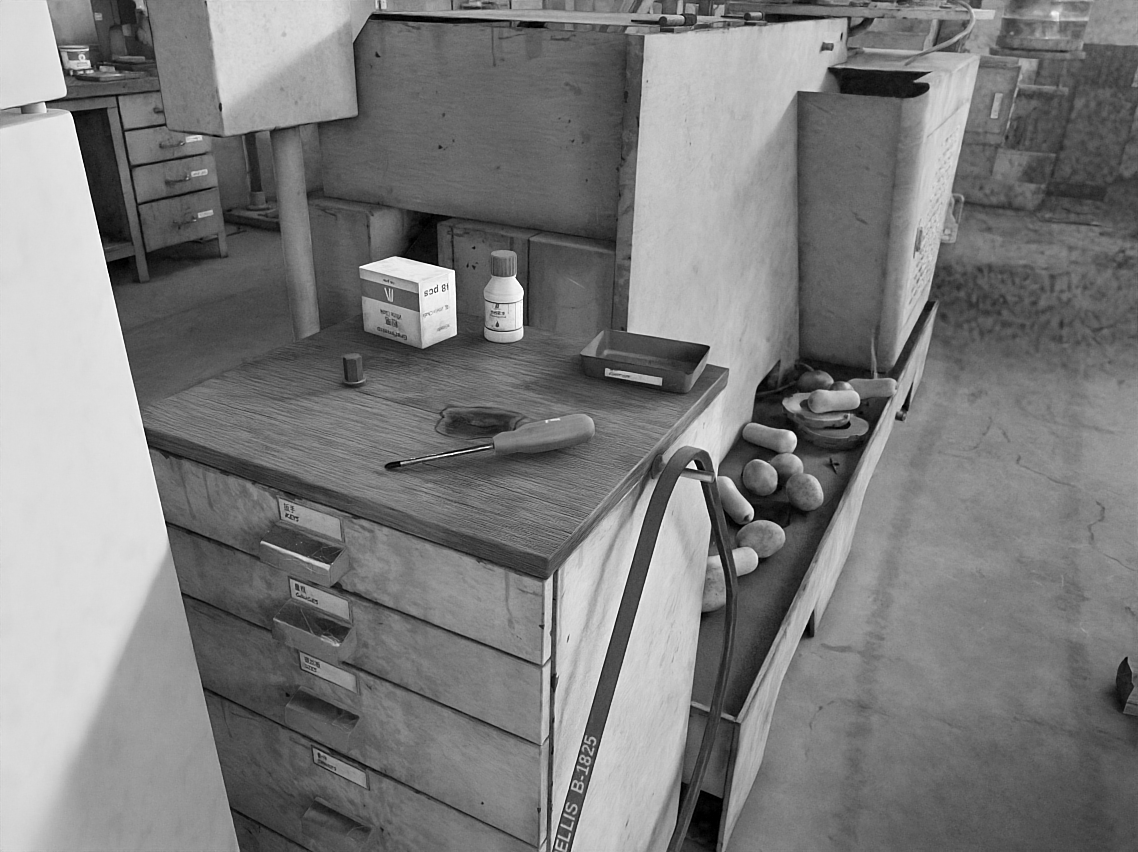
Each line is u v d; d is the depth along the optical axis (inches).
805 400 89.40
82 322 24.23
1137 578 84.60
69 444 23.83
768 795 60.72
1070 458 106.31
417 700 32.33
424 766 33.72
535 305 55.64
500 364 40.13
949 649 74.74
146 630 28.16
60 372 23.34
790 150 78.25
